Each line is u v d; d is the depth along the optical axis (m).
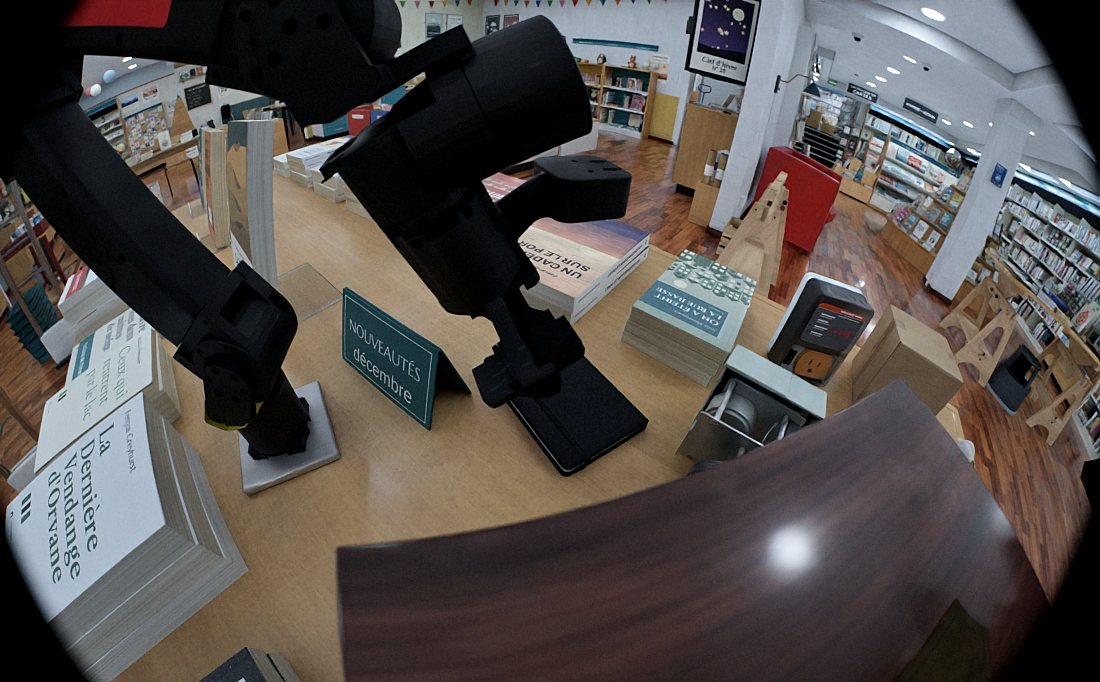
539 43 0.114
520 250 0.201
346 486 0.251
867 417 0.085
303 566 0.196
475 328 0.405
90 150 0.089
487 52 0.116
